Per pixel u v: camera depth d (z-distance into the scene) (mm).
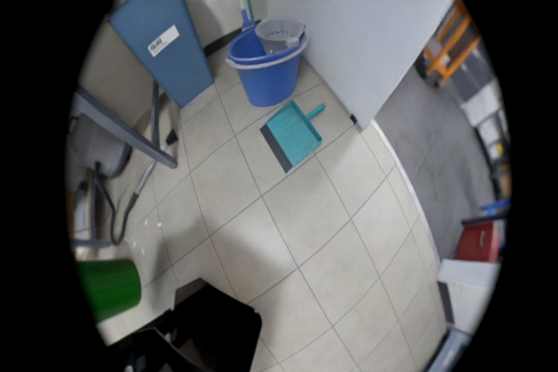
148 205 533
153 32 282
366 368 355
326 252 511
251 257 503
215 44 768
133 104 582
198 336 366
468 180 601
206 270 480
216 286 466
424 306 411
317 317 444
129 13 154
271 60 435
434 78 905
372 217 544
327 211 551
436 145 659
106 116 180
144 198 541
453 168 621
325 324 435
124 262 376
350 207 555
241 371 336
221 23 679
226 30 742
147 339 166
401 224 533
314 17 496
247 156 603
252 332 392
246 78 501
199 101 690
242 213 544
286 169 588
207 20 602
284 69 502
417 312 409
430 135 677
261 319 409
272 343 412
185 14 331
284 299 465
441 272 427
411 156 625
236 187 569
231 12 656
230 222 534
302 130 634
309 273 491
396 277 471
